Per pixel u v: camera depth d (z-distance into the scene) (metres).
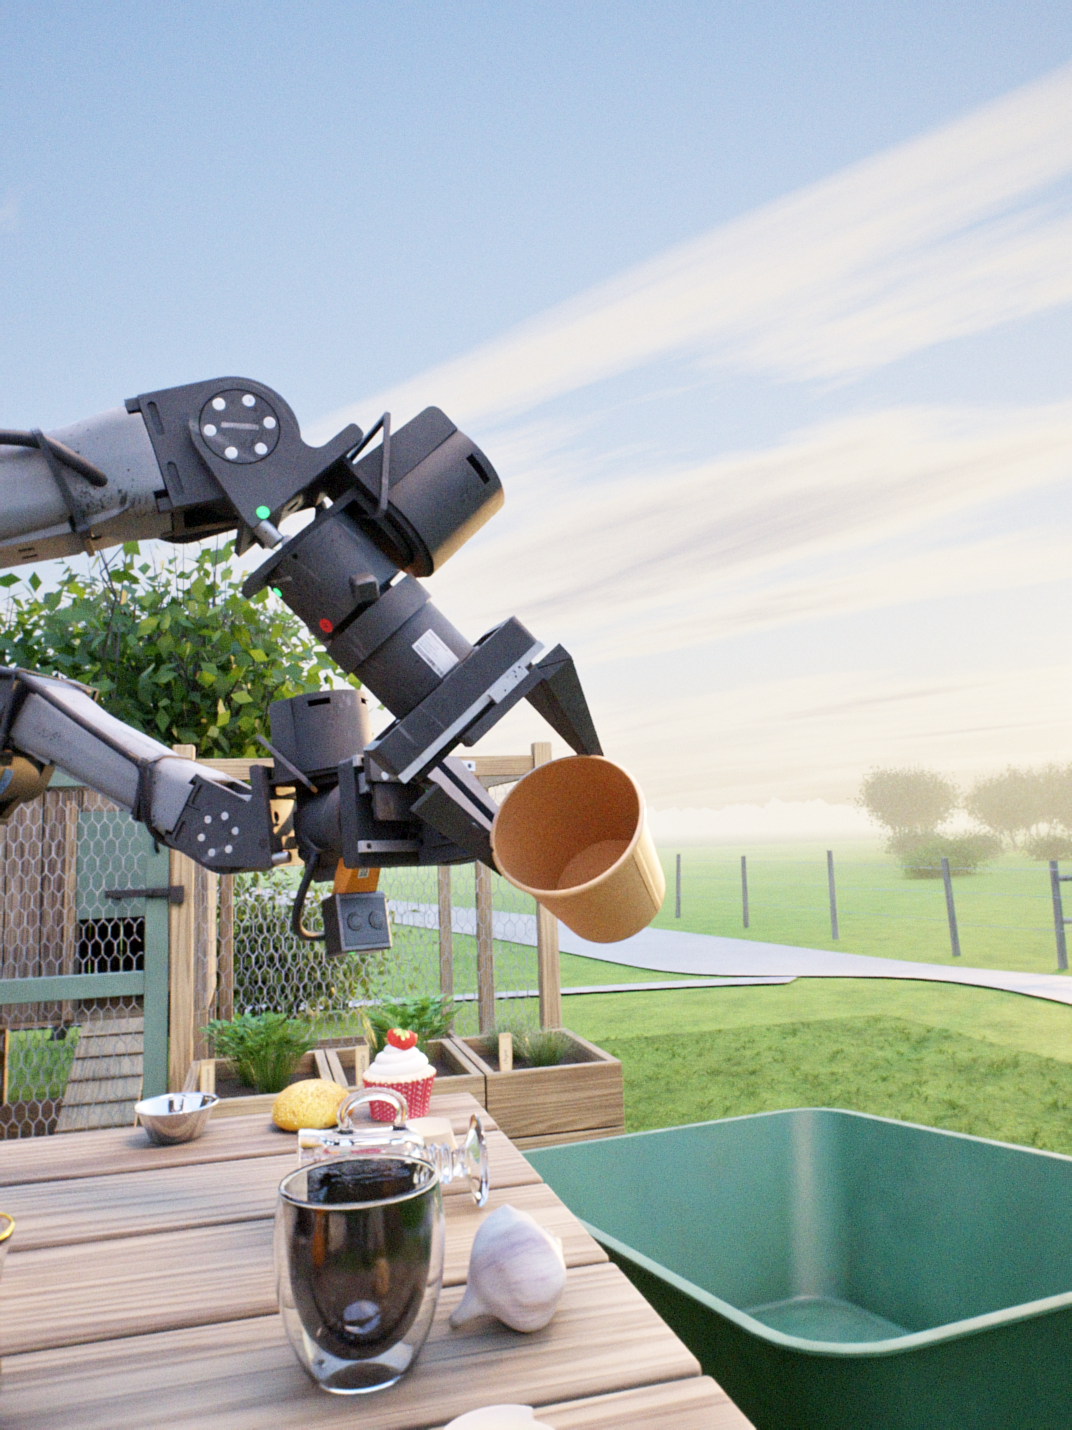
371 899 0.738
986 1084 3.902
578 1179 1.466
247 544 0.534
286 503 0.495
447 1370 0.501
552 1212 0.705
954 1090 3.831
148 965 2.742
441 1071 2.686
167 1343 0.538
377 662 0.513
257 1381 0.497
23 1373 0.512
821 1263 1.489
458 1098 1.018
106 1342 0.542
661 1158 1.521
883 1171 1.468
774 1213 1.529
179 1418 0.467
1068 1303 0.786
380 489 0.509
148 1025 2.723
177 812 0.762
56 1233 0.699
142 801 0.766
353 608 0.506
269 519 0.499
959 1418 0.774
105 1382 0.501
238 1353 0.525
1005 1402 0.790
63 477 0.464
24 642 5.700
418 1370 0.502
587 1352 0.514
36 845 3.521
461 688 0.512
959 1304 1.271
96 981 2.703
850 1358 0.739
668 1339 0.524
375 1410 0.468
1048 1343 0.799
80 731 0.797
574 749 0.597
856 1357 0.725
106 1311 0.578
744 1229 1.502
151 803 0.771
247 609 5.739
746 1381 0.846
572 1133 2.451
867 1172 1.496
